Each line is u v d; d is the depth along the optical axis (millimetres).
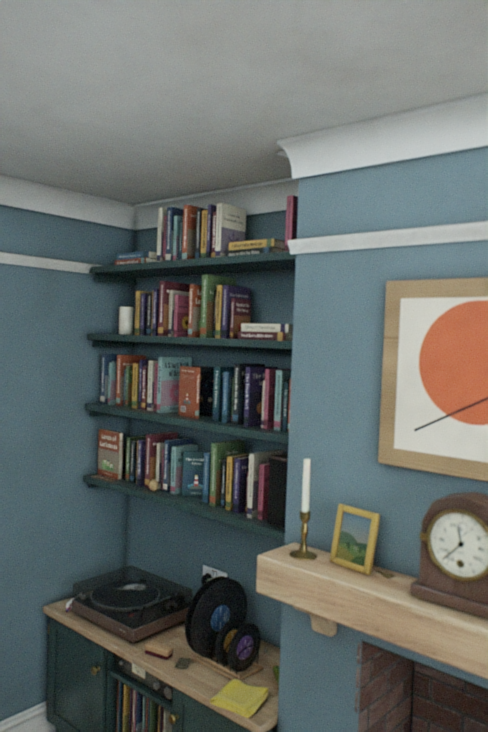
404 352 1785
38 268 2804
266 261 2305
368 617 1677
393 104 1659
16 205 2700
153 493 2736
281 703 2113
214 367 2562
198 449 2904
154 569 3110
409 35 1286
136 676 2580
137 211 3100
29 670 2879
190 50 1389
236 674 2335
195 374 2607
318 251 1998
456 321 1686
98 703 2664
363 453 1902
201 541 2895
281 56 1402
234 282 2668
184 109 1751
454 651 1524
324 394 1993
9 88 1646
